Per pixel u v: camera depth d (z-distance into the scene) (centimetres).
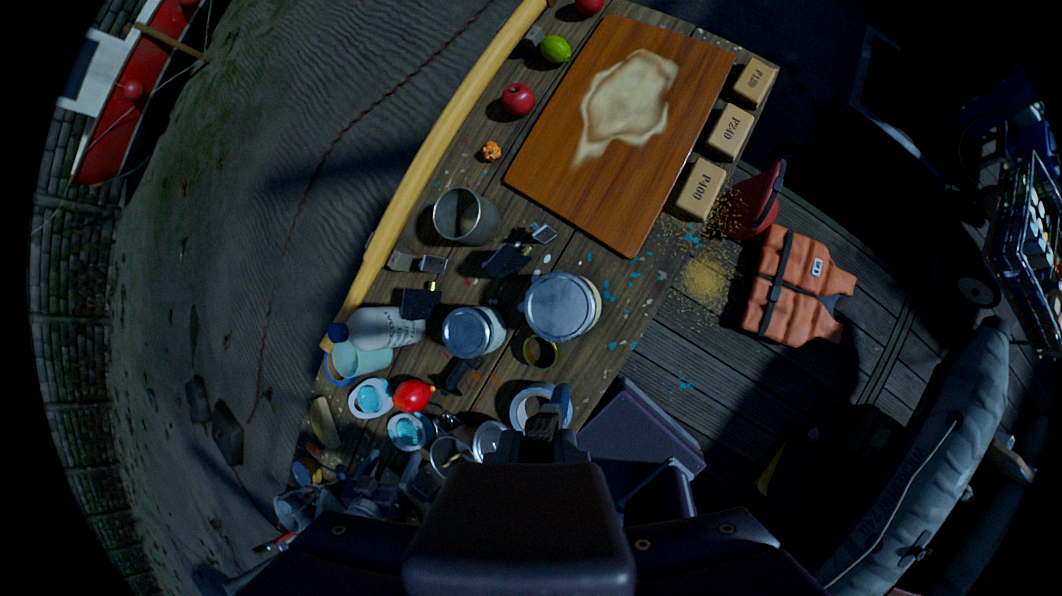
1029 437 45.3
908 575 68.7
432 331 72.1
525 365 66.9
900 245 147.0
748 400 126.6
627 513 101.6
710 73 59.4
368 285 68.2
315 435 80.5
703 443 129.9
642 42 63.0
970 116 85.3
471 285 70.4
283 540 77.8
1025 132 55.9
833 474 112.9
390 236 66.8
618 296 63.5
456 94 63.5
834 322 113.1
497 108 71.3
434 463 61.0
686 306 135.3
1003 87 55.9
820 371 119.3
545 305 54.3
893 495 64.9
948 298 101.1
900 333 109.2
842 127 165.1
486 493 5.4
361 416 72.9
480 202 60.4
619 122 63.4
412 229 74.6
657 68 62.1
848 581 60.0
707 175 57.5
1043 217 48.1
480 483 5.8
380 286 76.0
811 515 113.5
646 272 62.5
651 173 61.7
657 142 61.6
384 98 292.2
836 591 60.9
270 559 91.2
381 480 72.3
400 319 63.2
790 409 121.6
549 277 54.1
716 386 130.4
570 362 64.9
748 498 122.9
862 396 112.7
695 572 5.0
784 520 116.9
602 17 66.7
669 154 61.0
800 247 117.5
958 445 52.7
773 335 118.6
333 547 5.5
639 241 61.7
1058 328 40.4
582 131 65.1
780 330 117.9
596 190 63.9
